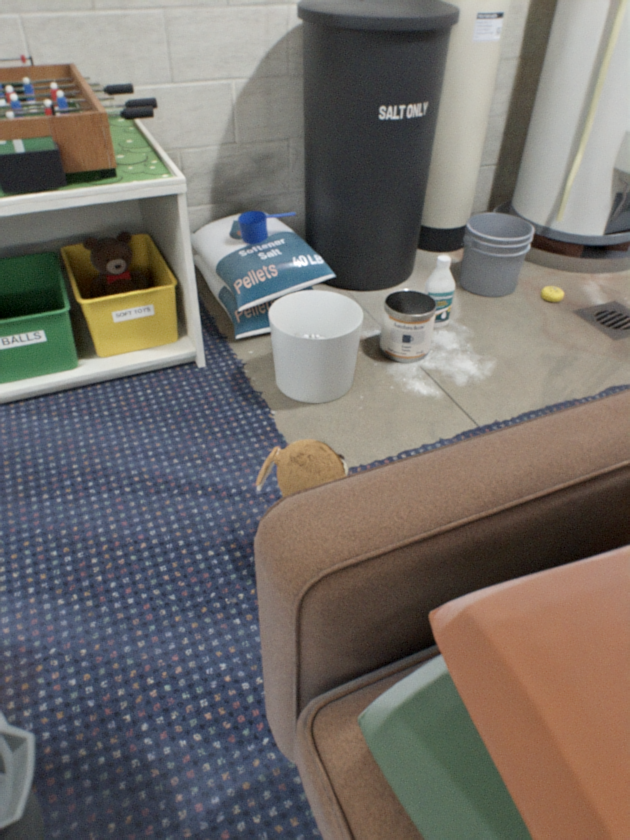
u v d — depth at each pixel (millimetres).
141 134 1730
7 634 1135
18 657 1101
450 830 473
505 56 2357
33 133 1317
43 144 1451
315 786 586
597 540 731
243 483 1441
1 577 1230
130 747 989
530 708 419
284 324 1729
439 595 645
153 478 1448
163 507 1379
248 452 1522
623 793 373
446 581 633
